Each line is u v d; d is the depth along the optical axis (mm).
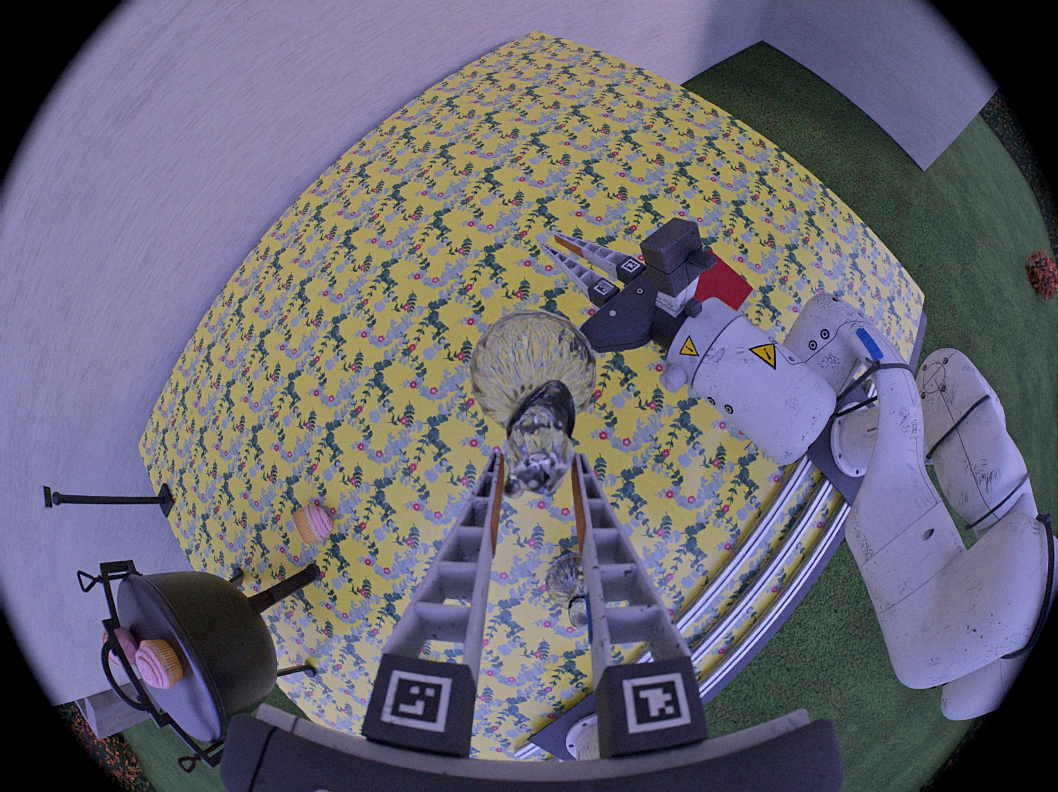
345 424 578
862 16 780
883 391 176
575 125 645
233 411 606
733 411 253
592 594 94
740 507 503
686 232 225
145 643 191
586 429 544
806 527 465
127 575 246
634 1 853
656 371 549
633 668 67
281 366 609
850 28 981
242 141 500
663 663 67
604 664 70
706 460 520
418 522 542
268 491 572
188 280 612
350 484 561
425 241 621
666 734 51
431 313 596
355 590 531
